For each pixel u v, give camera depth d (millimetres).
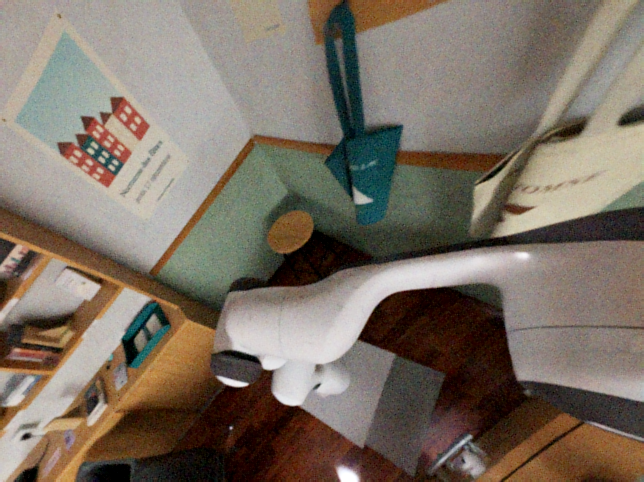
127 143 1177
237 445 1886
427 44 611
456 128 707
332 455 1522
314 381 726
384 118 807
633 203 660
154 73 1114
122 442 1703
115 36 1015
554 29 512
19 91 964
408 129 787
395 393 1448
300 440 1648
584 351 218
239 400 2014
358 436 865
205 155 1386
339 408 924
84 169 1147
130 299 1594
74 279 1303
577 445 572
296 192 1727
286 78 946
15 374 1395
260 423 1843
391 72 695
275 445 1727
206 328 1540
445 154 773
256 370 432
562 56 529
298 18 754
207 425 2104
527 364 244
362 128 808
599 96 547
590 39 456
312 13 697
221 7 922
